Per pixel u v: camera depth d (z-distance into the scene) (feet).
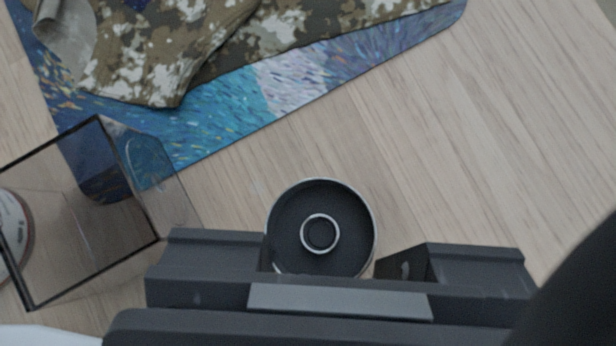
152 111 1.132
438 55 1.055
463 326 0.370
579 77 1.003
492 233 0.987
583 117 0.990
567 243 0.963
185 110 1.119
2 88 1.215
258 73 1.103
